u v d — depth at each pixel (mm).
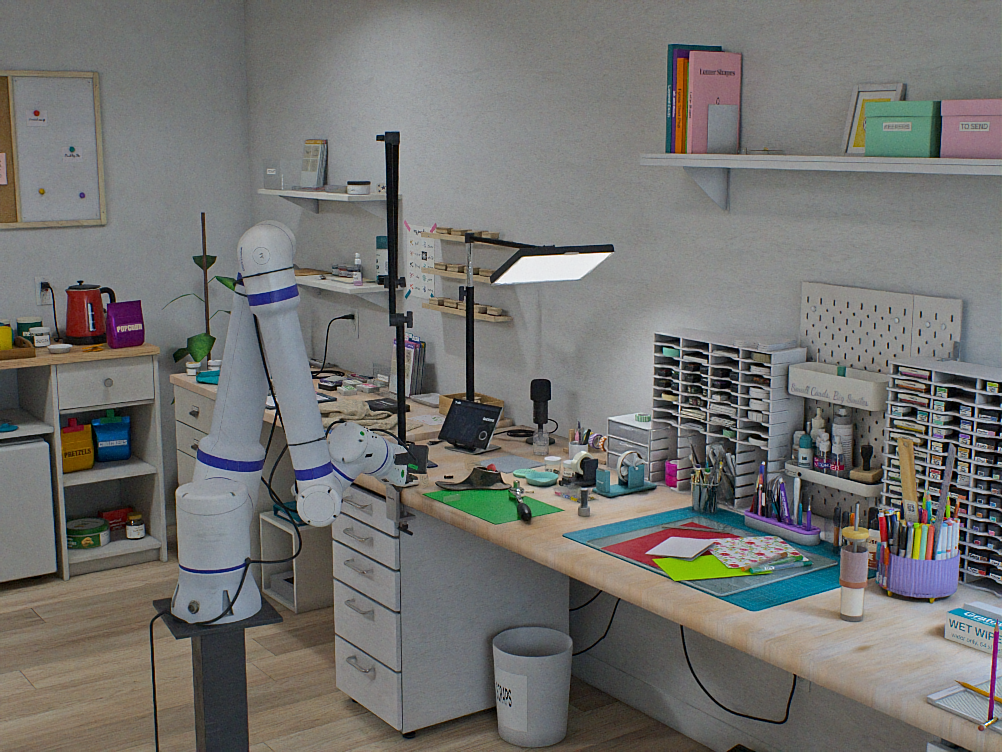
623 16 3622
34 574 4928
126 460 5290
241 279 3008
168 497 5698
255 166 5631
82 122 5239
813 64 3097
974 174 2561
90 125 5259
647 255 3645
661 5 3495
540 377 4114
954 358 2823
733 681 3545
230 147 5620
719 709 3602
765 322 3310
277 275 2880
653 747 3643
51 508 4928
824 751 3301
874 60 2954
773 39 3190
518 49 4027
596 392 3894
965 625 2393
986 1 2711
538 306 4083
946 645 2396
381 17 4661
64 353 4913
